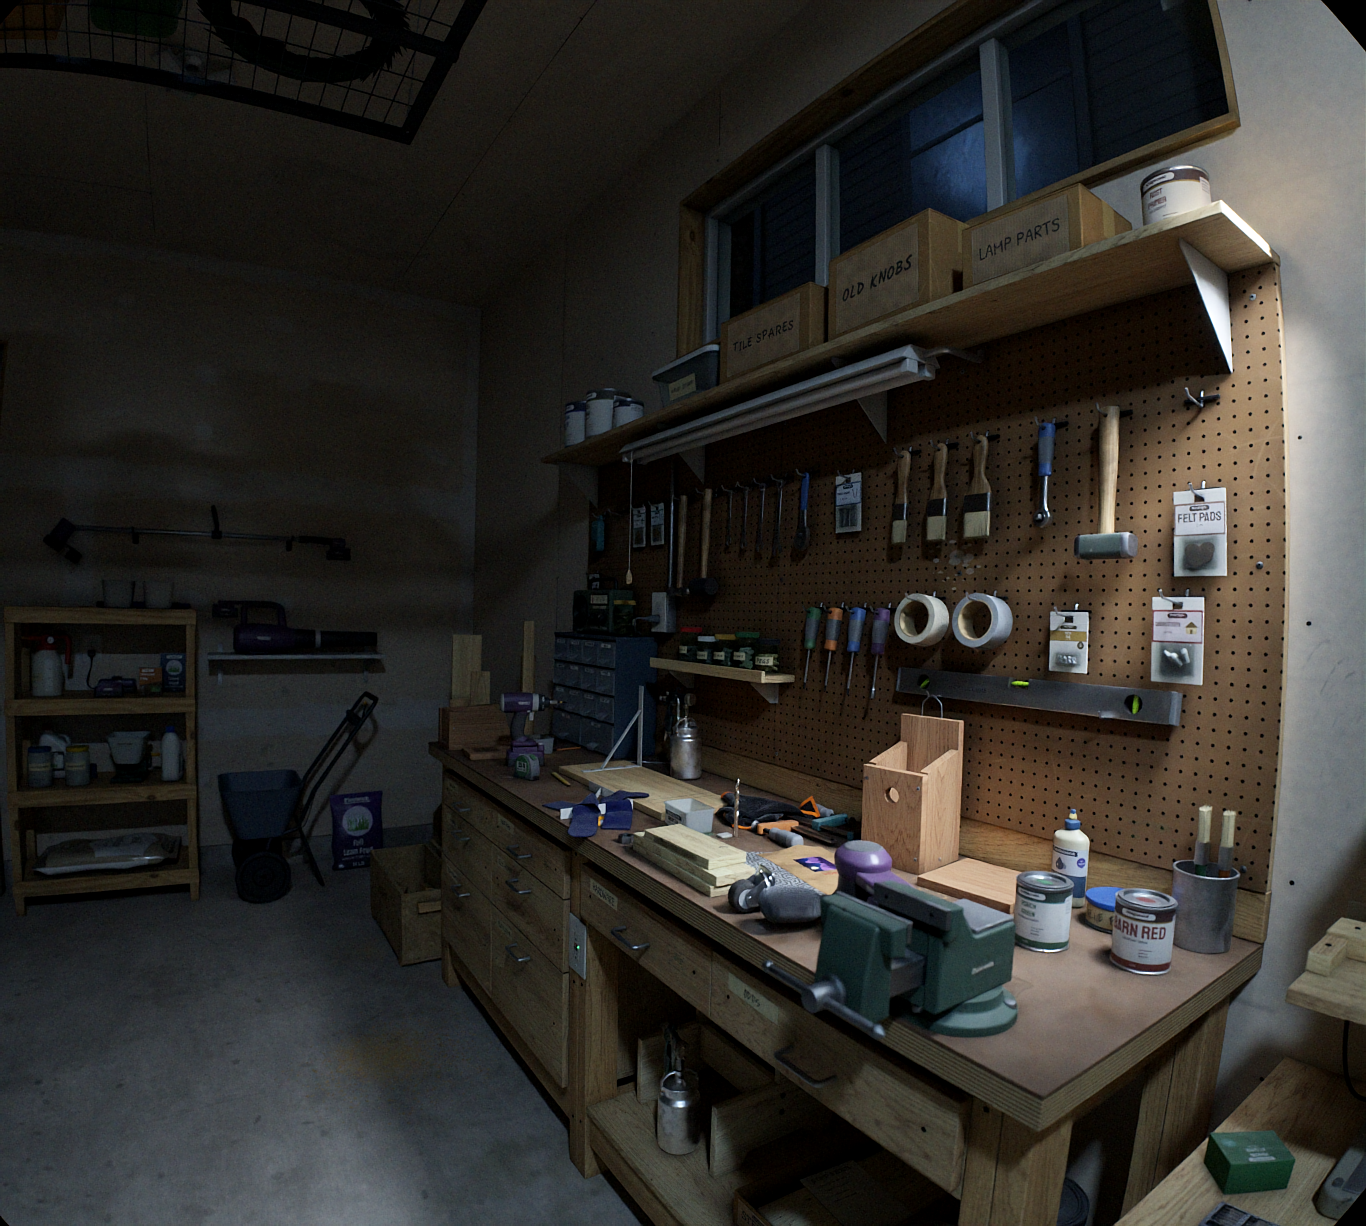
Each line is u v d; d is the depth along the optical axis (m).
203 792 3.780
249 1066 2.153
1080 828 1.378
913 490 1.730
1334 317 1.043
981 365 1.576
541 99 2.552
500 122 2.686
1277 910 1.107
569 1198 1.716
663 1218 1.496
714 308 2.687
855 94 1.990
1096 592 1.364
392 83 2.438
